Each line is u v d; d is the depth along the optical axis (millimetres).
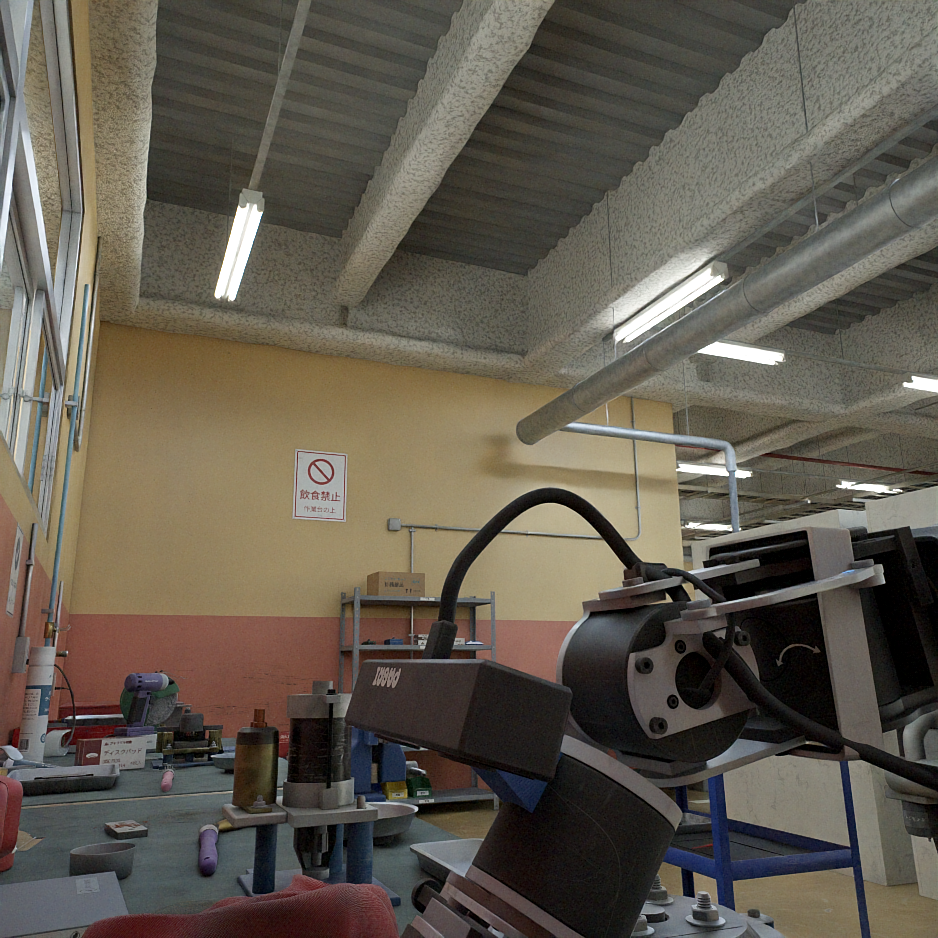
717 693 296
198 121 5789
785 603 328
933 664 338
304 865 851
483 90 4571
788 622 327
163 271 6631
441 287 7616
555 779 278
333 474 7046
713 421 11369
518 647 7368
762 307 4806
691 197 5690
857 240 4149
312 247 7190
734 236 5380
